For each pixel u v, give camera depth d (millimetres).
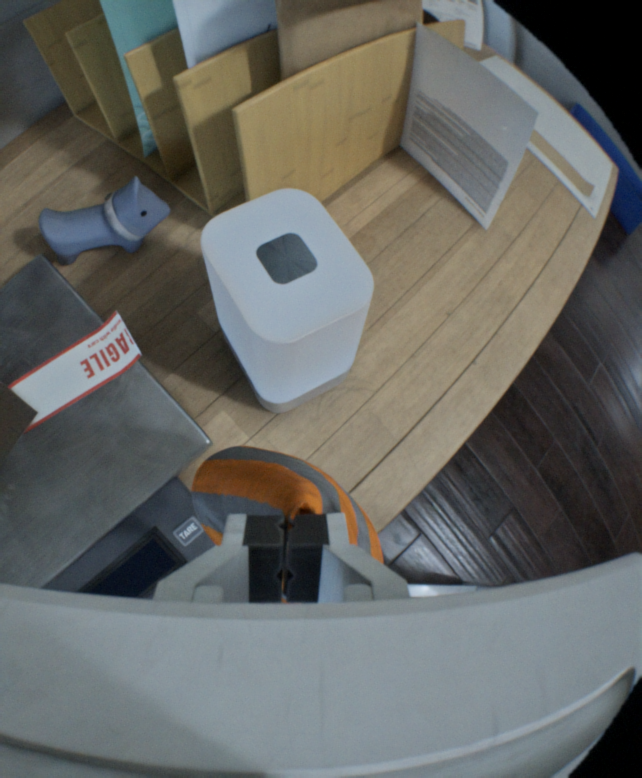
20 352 460
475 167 389
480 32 446
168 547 417
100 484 421
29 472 434
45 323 461
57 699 67
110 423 430
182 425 419
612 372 1169
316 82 305
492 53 501
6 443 441
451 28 303
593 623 57
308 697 64
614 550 1054
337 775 51
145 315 489
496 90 269
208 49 316
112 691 69
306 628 78
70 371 446
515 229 440
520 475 1194
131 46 350
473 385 420
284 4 238
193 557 416
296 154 378
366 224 470
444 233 454
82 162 547
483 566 1168
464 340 430
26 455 438
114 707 66
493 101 286
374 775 50
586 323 1221
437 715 55
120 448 425
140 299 493
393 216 467
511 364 416
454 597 79
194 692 68
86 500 421
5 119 560
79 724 63
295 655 73
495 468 1215
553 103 456
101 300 501
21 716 64
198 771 54
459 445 413
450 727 52
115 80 444
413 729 54
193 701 66
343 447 432
